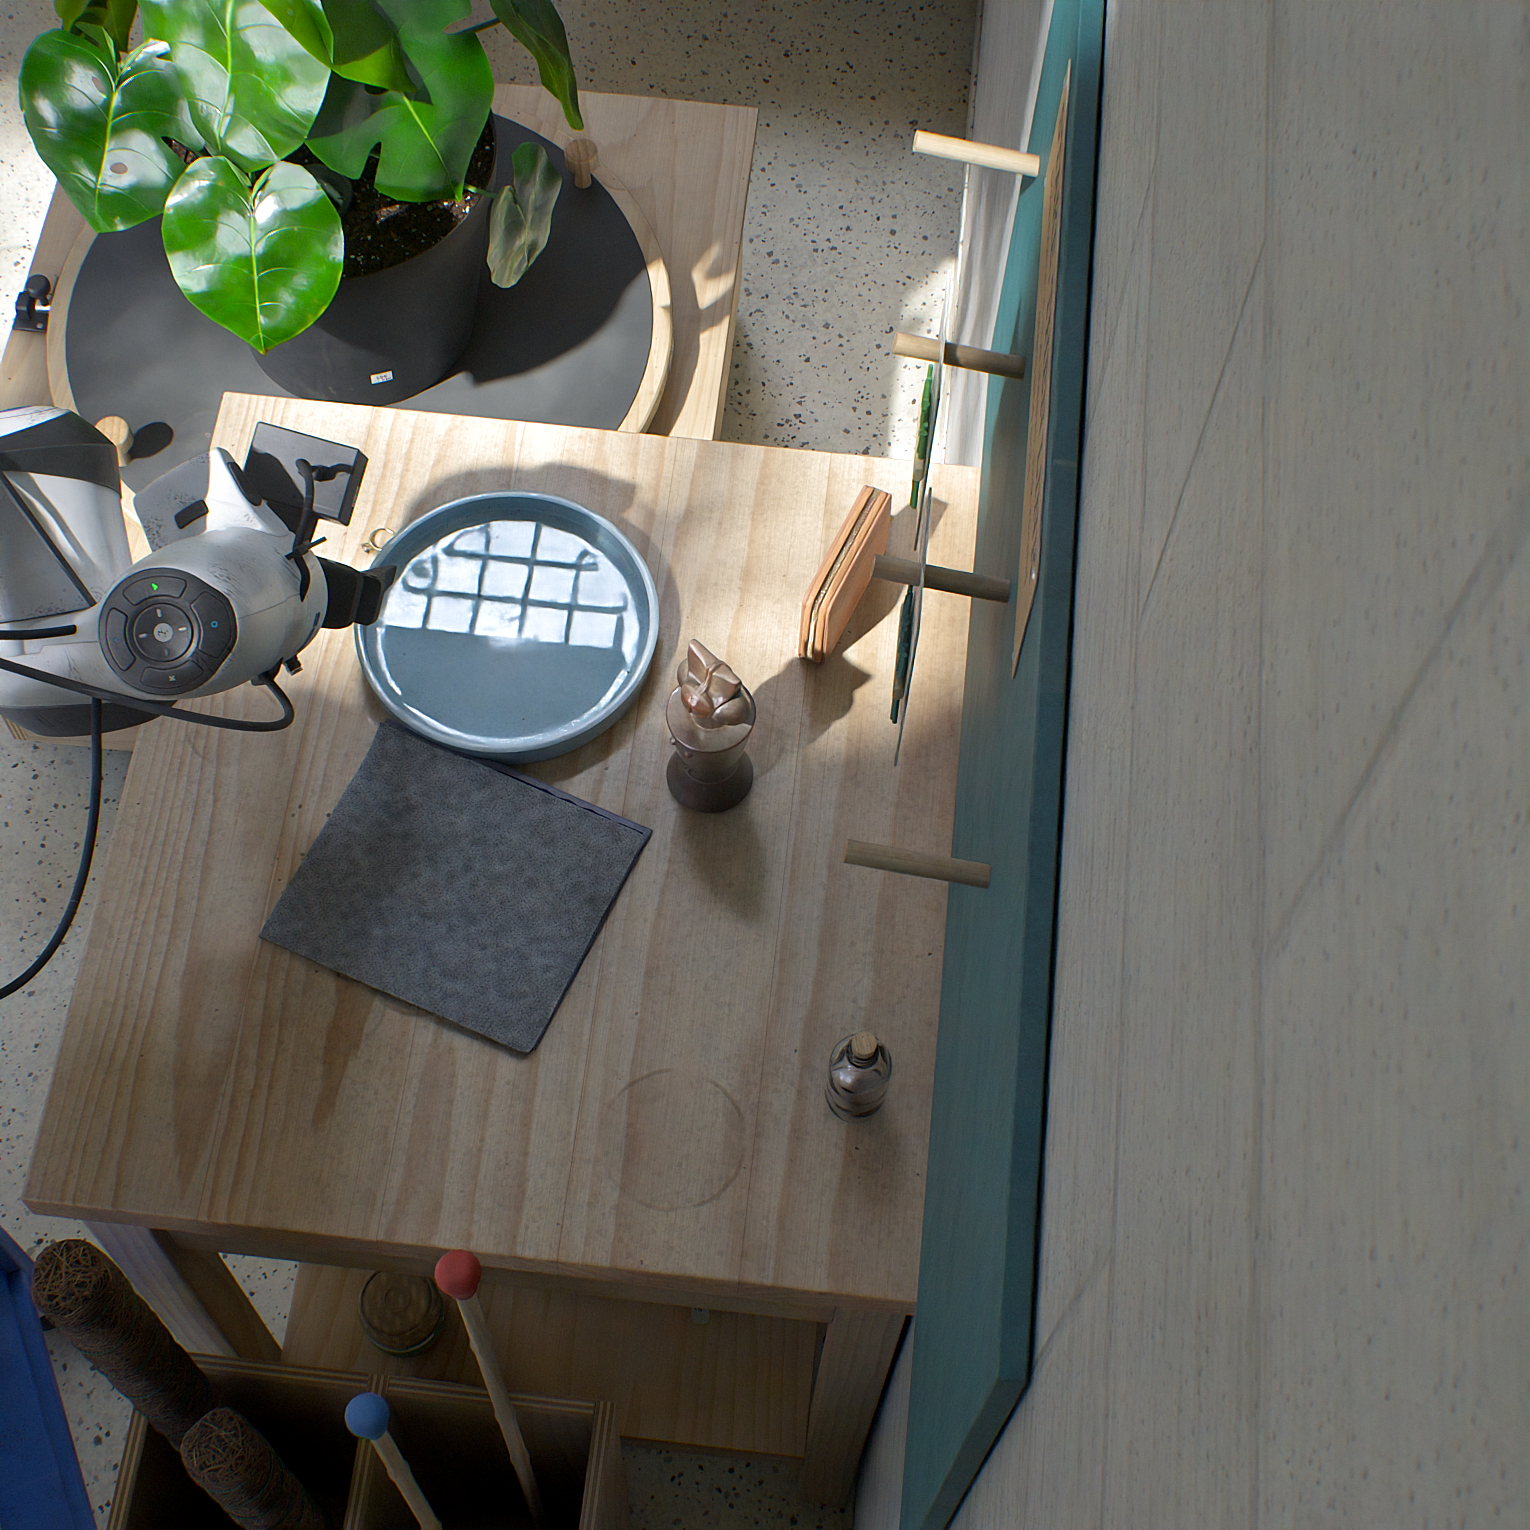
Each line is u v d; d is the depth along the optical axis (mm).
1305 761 497
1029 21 1866
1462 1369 341
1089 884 857
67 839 2541
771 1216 1526
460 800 1648
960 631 1722
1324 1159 441
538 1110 1556
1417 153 453
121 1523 1725
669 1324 2124
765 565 1746
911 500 1379
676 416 2396
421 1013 1586
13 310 2855
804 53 3050
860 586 1706
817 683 1702
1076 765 943
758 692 1698
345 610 1507
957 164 2971
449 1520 2190
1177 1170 603
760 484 1777
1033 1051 923
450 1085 1563
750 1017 1587
